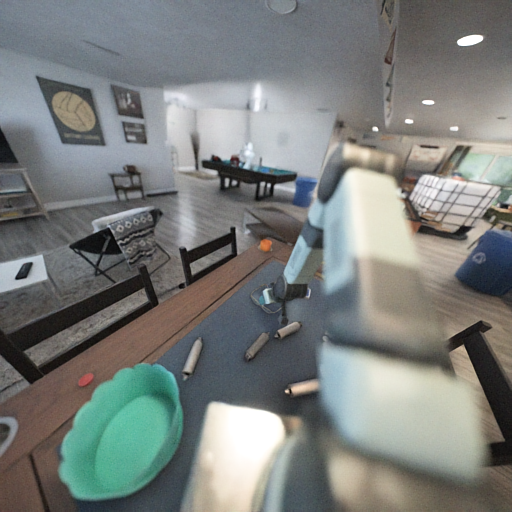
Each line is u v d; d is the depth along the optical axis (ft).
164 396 1.551
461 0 3.950
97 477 1.156
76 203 10.877
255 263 3.434
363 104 12.605
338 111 15.583
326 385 0.525
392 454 0.373
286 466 0.588
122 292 2.344
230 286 2.817
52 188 9.873
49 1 4.105
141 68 7.825
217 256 7.921
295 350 2.037
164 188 15.086
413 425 0.373
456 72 6.915
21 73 7.855
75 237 8.000
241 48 5.107
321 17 3.552
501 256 7.096
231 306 2.480
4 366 3.618
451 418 0.373
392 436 0.373
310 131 18.007
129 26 4.709
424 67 6.845
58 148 9.516
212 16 3.921
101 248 4.973
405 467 0.373
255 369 1.820
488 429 3.625
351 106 13.497
